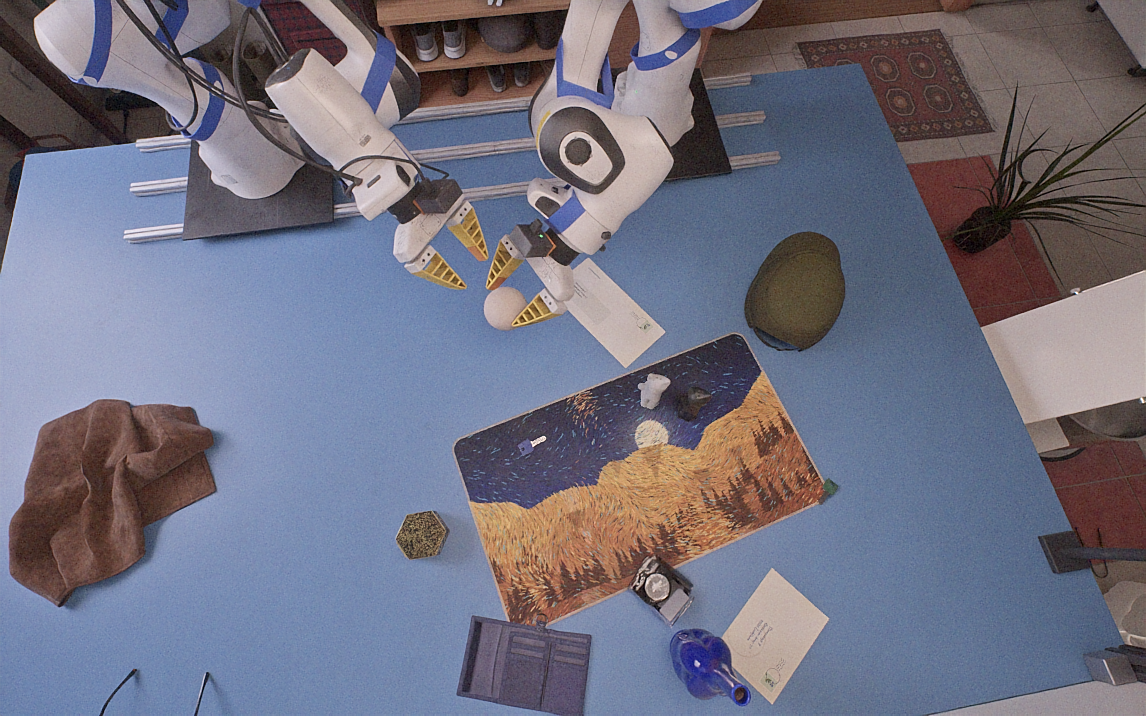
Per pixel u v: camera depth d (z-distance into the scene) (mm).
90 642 814
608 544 874
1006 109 2250
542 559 864
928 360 999
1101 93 2291
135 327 988
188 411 930
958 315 1032
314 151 661
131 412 921
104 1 702
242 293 1016
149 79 783
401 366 973
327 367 969
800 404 965
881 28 2394
